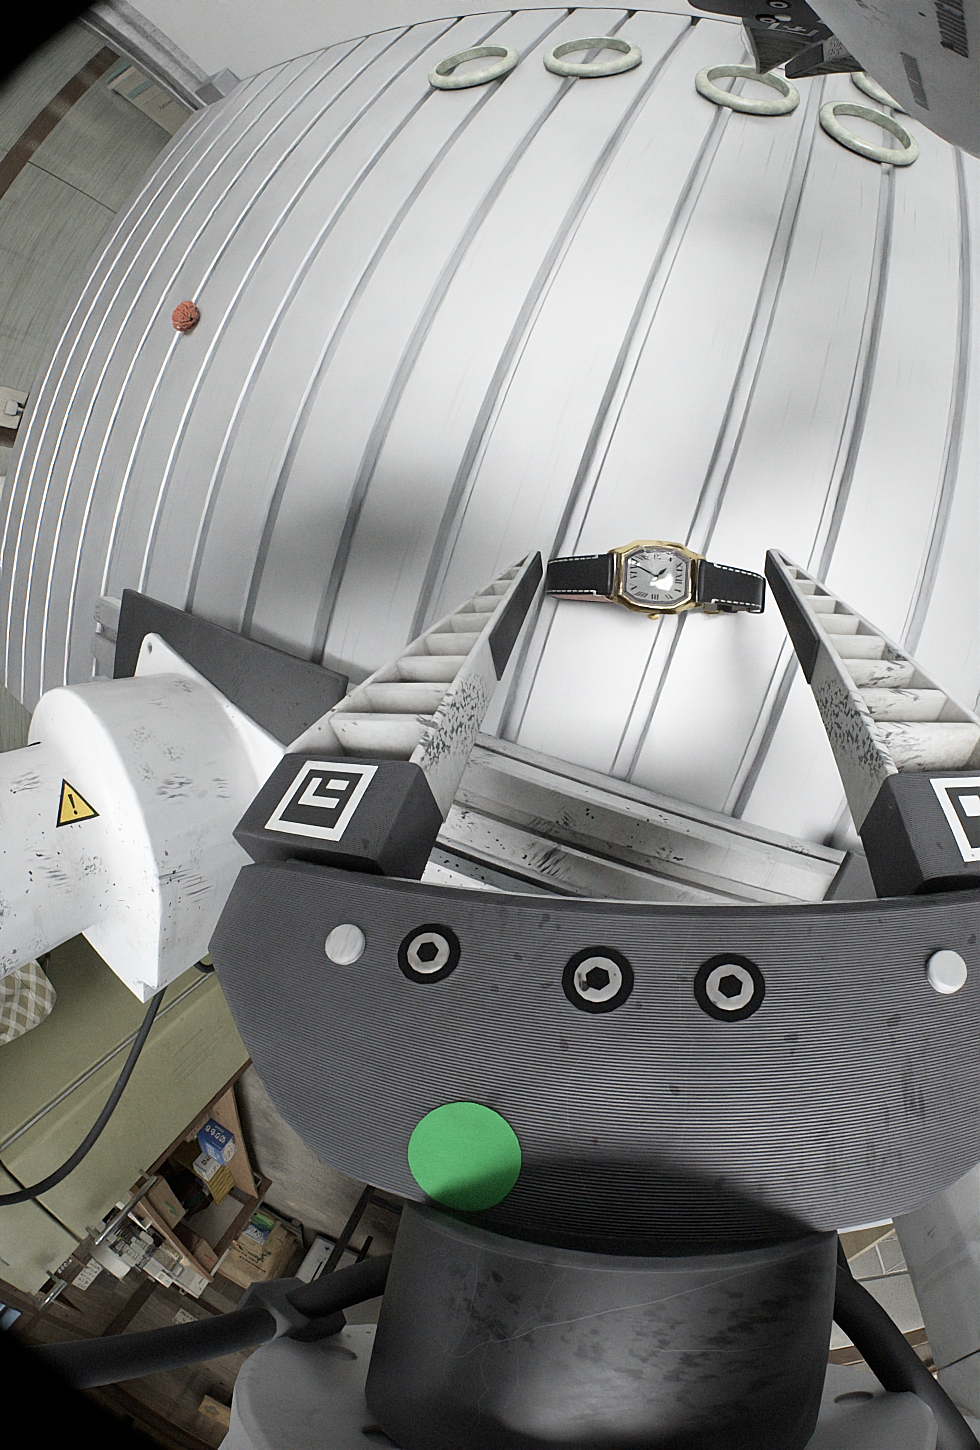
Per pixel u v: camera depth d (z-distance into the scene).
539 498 0.220
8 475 0.272
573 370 0.209
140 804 0.134
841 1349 0.331
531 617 0.228
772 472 0.205
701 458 0.208
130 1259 0.463
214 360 0.228
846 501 0.203
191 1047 0.939
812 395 0.197
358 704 0.113
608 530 0.218
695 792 0.230
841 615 0.125
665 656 0.235
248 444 0.233
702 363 0.201
